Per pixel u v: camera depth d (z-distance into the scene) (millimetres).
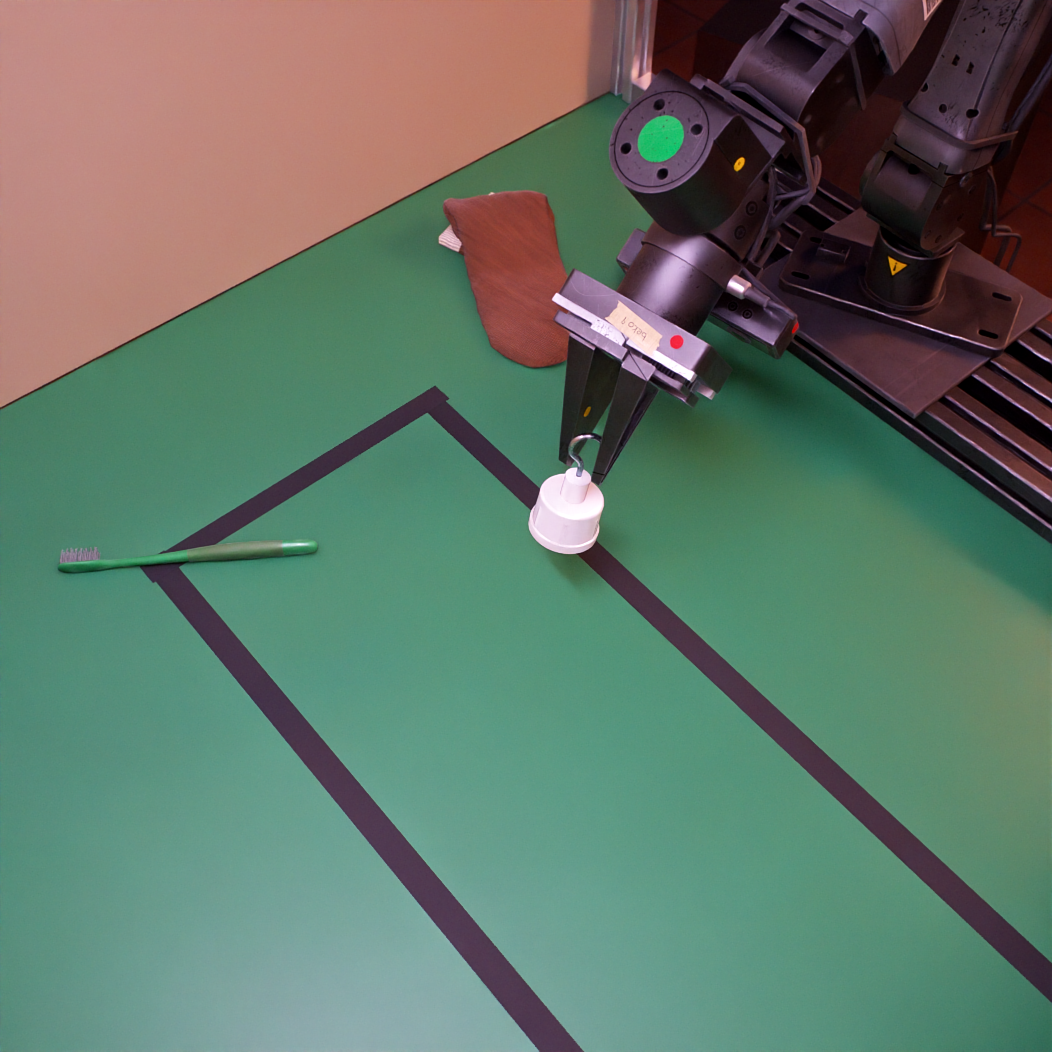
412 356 1012
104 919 729
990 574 880
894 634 850
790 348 1009
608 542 897
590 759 792
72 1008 698
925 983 707
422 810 771
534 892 739
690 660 837
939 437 937
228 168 977
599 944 720
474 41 1070
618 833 762
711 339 1025
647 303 700
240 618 857
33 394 986
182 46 880
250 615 858
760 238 714
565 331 1018
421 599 867
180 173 949
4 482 931
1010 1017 696
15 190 863
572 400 738
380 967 712
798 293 987
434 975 709
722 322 767
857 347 954
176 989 704
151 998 701
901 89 1706
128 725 806
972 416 921
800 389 990
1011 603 865
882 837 760
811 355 993
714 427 965
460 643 845
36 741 799
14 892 738
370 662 836
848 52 662
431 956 716
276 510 915
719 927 726
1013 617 858
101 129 878
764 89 682
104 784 781
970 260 1016
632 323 697
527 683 826
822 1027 692
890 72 698
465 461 944
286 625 853
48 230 902
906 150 857
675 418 971
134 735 802
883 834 761
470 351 1016
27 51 805
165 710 813
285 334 1027
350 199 1090
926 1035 690
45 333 959
